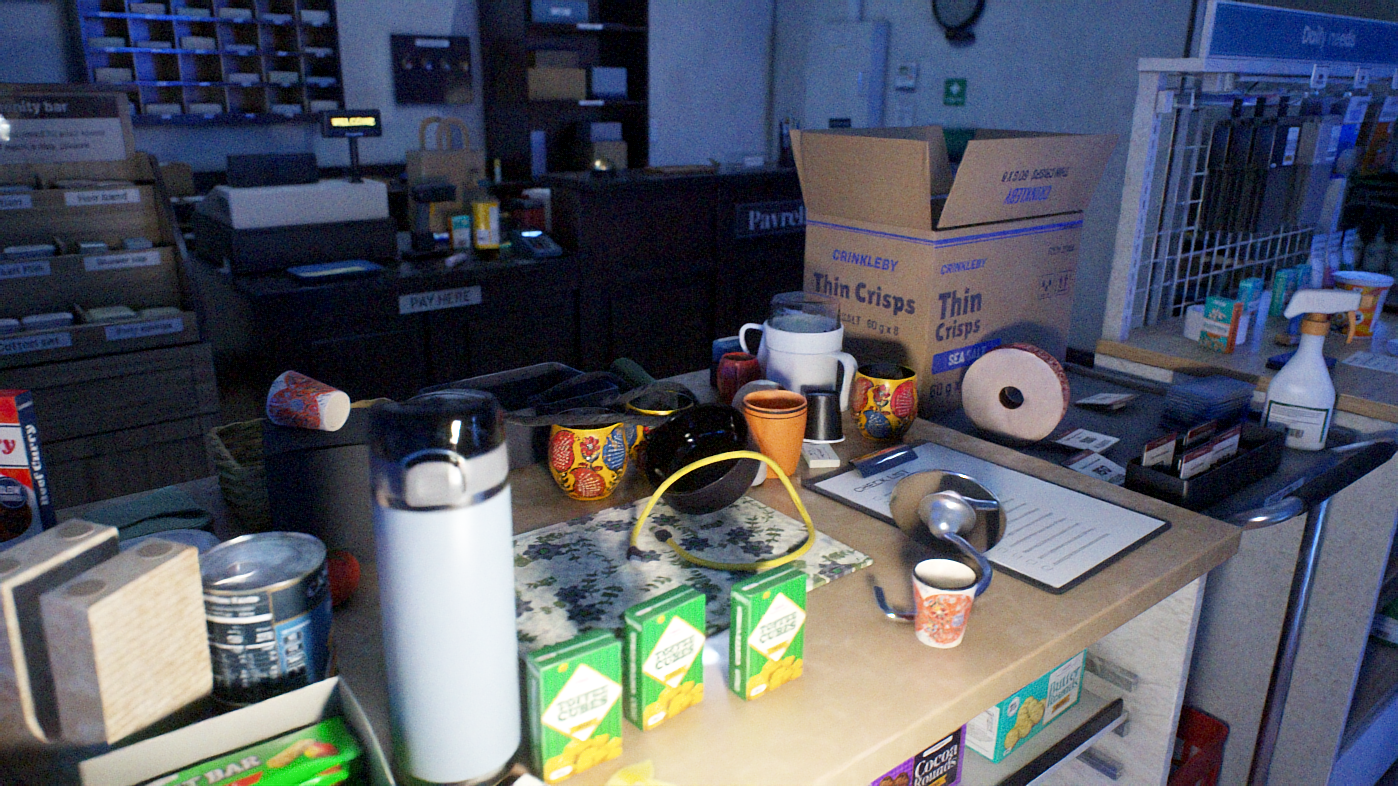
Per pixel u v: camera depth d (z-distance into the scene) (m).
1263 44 1.626
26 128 2.257
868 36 5.052
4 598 0.564
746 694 0.709
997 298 1.502
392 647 0.581
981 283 1.466
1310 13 1.708
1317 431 1.345
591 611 0.821
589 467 1.012
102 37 3.709
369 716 0.690
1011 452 1.198
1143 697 1.101
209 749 0.593
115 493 2.177
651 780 0.622
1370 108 1.903
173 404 2.202
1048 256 1.562
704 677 0.740
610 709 0.637
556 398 1.312
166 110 3.703
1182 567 0.927
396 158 4.536
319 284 2.274
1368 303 1.289
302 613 0.659
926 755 0.943
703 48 5.468
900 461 1.144
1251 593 1.606
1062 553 0.934
